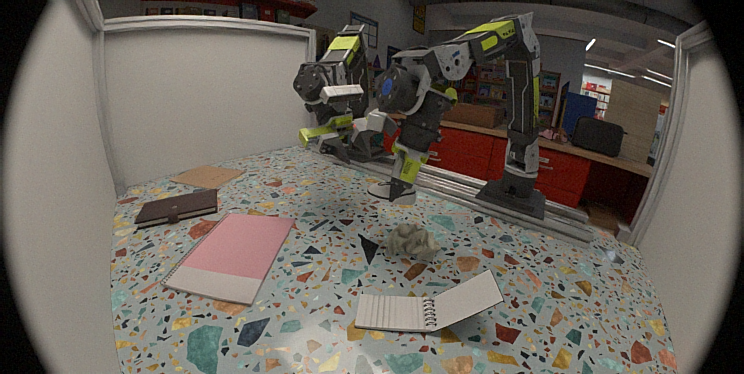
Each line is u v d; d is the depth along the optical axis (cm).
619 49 418.3
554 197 109.5
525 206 53.5
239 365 22.0
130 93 55.4
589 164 93.8
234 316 28.4
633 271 35.7
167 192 61.7
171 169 75.4
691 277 18.8
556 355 23.1
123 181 58.7
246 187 68.7
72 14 17.7
